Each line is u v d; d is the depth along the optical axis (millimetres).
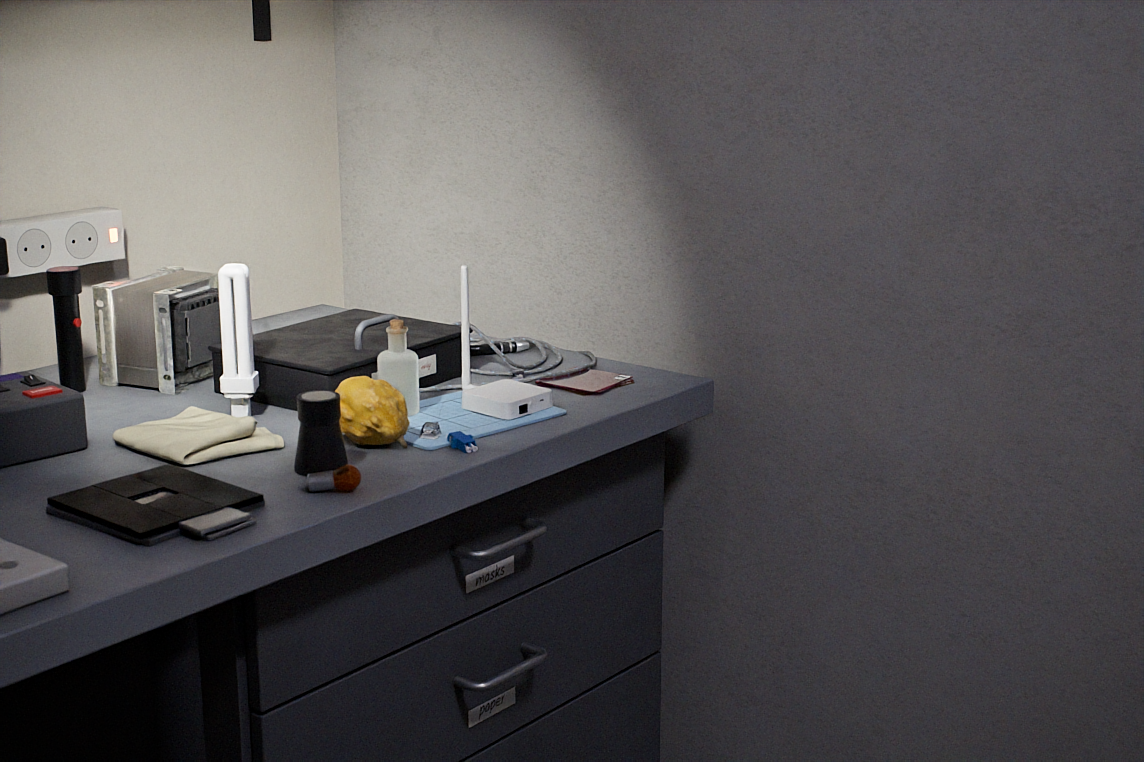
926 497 1680
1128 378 1521
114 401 1680
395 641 1494
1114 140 1483
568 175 1887
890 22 1597
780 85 1688
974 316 1605
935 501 1674
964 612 1679
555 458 1567
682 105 1769
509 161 1939
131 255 1890
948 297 1618
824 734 1822
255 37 1976
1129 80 1464
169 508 1327
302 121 2061
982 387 1615
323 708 1434
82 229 1790
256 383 1615
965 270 1601
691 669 1923
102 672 1499
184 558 1252
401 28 2004
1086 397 1550
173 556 1256
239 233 2010
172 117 1904
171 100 1899
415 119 2020
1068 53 1494
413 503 1418
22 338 1795
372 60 2046
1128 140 1475
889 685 1755
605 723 1787
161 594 1215
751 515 1823
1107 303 1518
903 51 1595
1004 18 1525
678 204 1799
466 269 1640
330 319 1816
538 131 1902
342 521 1353
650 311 1853
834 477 1745
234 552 1266
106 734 1517
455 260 2027
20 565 1178
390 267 2101
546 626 1672
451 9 1947
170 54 1887
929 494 1677
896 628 1735
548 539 1651
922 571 1701
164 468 1427
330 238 2131
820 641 1799
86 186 1828
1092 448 1557
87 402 1676
